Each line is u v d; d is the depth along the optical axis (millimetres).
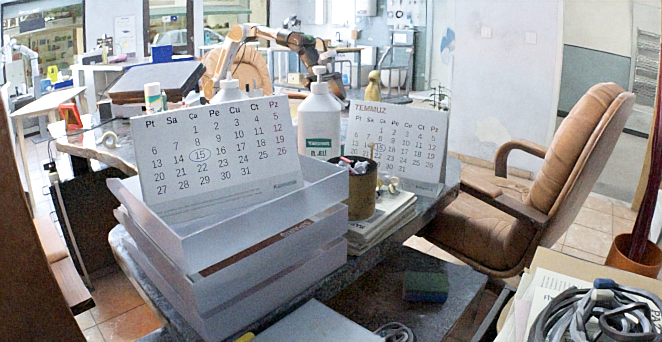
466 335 801
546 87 2405
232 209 464
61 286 570
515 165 2747
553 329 243
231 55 1273
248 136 476
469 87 2854
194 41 6312
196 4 6104
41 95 4007
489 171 2865
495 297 1430
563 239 1822
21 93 4068
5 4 3388
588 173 840
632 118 4216
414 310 677
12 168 345
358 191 554
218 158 453
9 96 3690
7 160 334
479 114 2858
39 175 2661
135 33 5346
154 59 2452
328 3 7482
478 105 2843
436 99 5631
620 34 4013
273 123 496
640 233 788
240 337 383
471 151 2995
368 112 816
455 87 2940
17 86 3847
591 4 4200
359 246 554
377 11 6755
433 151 752
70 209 1279
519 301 322
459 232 1203
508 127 2712
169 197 416
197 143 438
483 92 2781
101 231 1418
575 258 441
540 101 2469
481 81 2766
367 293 733
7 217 353
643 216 787
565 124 829
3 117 311
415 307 685
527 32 2374
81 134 1264
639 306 185
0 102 299
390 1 6478
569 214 970
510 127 2700
